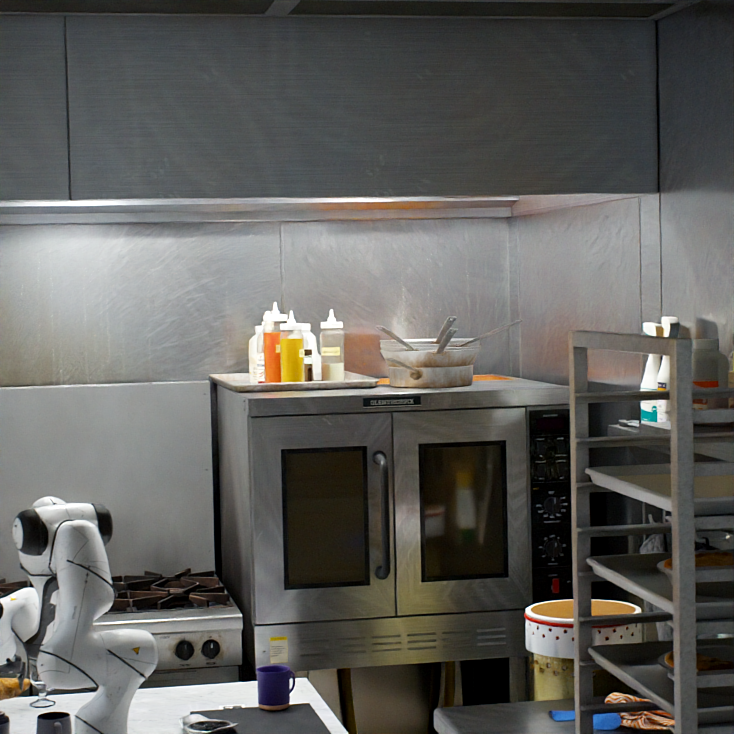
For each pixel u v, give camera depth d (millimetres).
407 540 4985
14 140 4231
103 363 5760
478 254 5993
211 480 5669
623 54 4523
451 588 5016
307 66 4363
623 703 2931
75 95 4255
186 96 4308
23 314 5702
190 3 4125
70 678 3516
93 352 5752
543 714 3757
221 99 4325
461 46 4438
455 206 5876
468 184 4457
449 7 4272
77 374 5745
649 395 2921
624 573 2873
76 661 3515
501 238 6007
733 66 4060
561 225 5402
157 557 5645
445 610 5015
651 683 2735
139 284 5772
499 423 5023
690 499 2423
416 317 5960
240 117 4336
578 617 2919
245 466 5007
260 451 4891
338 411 4925
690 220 4352
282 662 4932
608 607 4092
